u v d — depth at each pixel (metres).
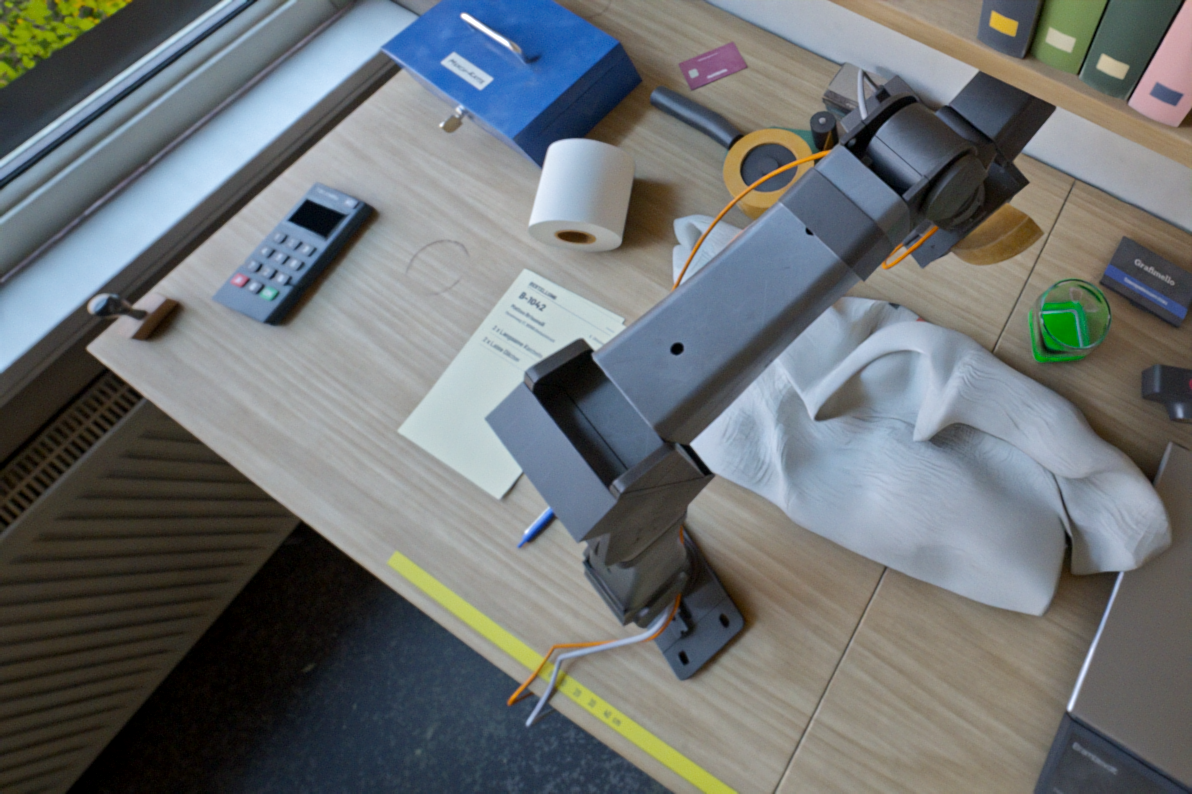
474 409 0.690
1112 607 0.617
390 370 0.702
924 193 0.372
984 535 0.610
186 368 0.683
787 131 0.827
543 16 0.838
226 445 0.652
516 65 0.800
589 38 0.828
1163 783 0.563
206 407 0.667
